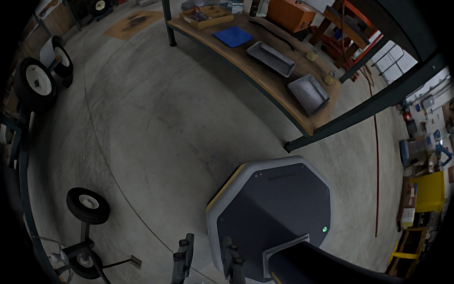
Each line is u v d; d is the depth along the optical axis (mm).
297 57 606
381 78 1889
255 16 703
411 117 1383
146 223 467
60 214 275
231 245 148
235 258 117
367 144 826
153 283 329
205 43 552
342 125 318
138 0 1073
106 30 896
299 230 319
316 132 437
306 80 545
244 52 544
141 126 612
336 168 691
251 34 614
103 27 938
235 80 776
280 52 590
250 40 588
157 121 633
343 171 693
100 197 425
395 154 952
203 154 616
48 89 270
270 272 232
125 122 603
